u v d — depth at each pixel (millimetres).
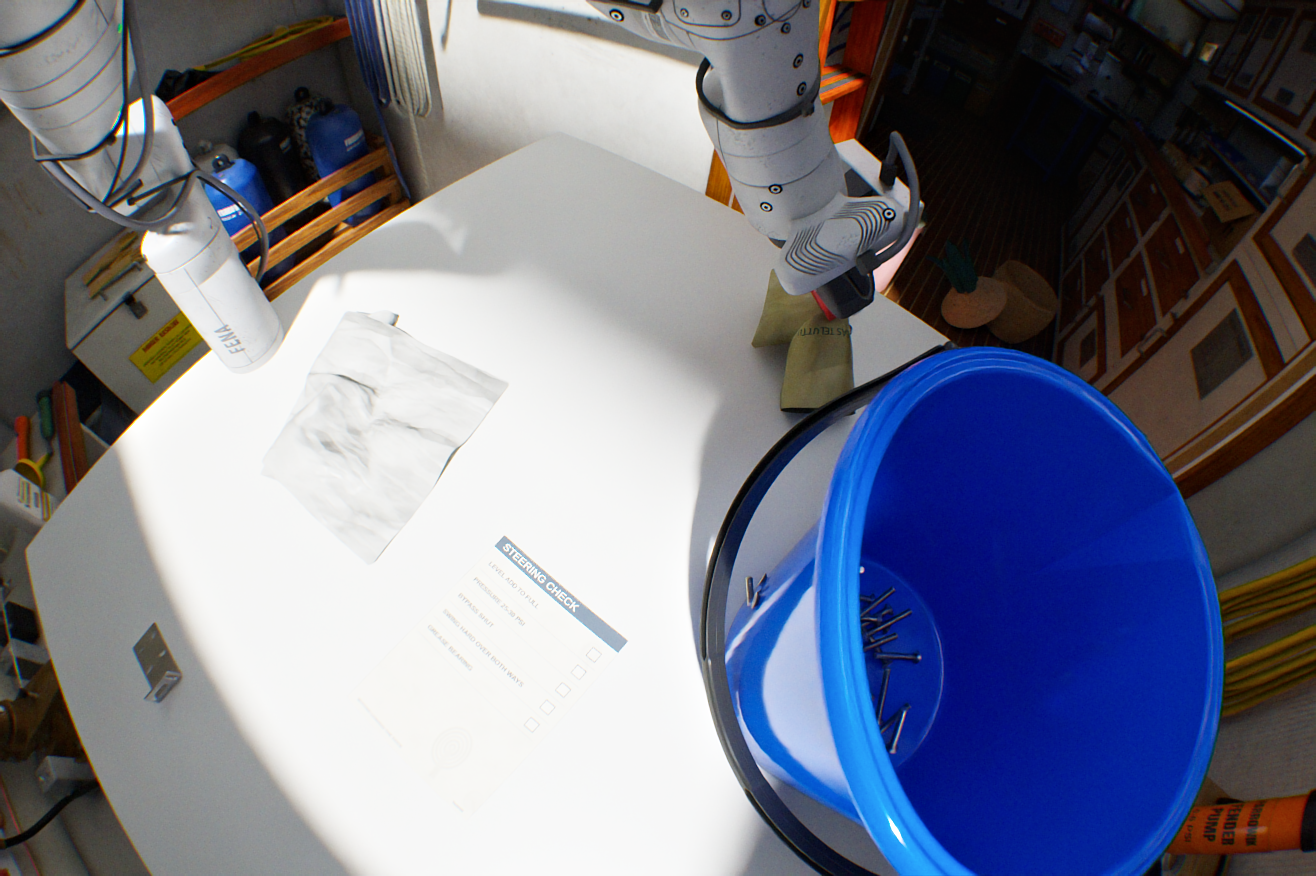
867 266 268
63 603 297
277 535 389
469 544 409
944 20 2924
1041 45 2350
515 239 619
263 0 968
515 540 415
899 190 300
